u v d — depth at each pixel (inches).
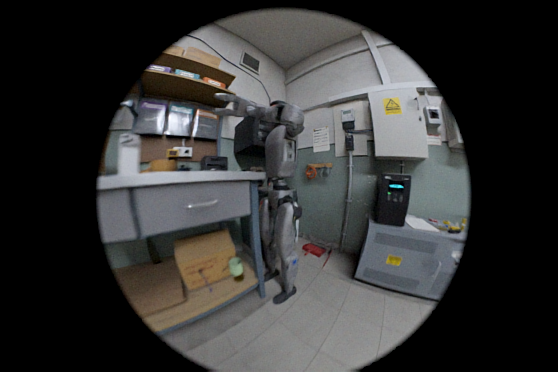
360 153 36.96
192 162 30.04
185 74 14.79
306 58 42.15
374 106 25.89
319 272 34.78
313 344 12.32
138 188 6.98
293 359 9.57
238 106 13.54
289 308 21.82
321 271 35.17
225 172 14.75
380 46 16.74
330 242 49.61
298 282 30.90
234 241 45.00
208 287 18.50
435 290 10.15
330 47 31.28
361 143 35.99
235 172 15.93
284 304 23.05
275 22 19.94
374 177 35.02
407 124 20.23
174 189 10.32
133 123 12.82
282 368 7.86
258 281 23.27
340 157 43.21
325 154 47.60
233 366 7.13
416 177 24.27
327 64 36.06
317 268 36.91
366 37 17.31
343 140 40.63
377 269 22.88
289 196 24.75
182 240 18.32
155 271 15.96
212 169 26.25
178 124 22.24
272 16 16.70
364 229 39.07
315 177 52.55
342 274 32.31
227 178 15.10
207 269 19.41
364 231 39.08
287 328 16.46
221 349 9.82
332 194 47.72
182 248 17.25
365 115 32.79
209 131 29.98
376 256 23.36
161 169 9.86
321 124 46.36
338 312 19.05
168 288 13.49
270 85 47.81
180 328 10.78
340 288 26.63
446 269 9.38
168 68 10.94
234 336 13.30
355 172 39.86
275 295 25.96
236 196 17.14
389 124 24.24
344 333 13.41
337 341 12.02
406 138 21.56
